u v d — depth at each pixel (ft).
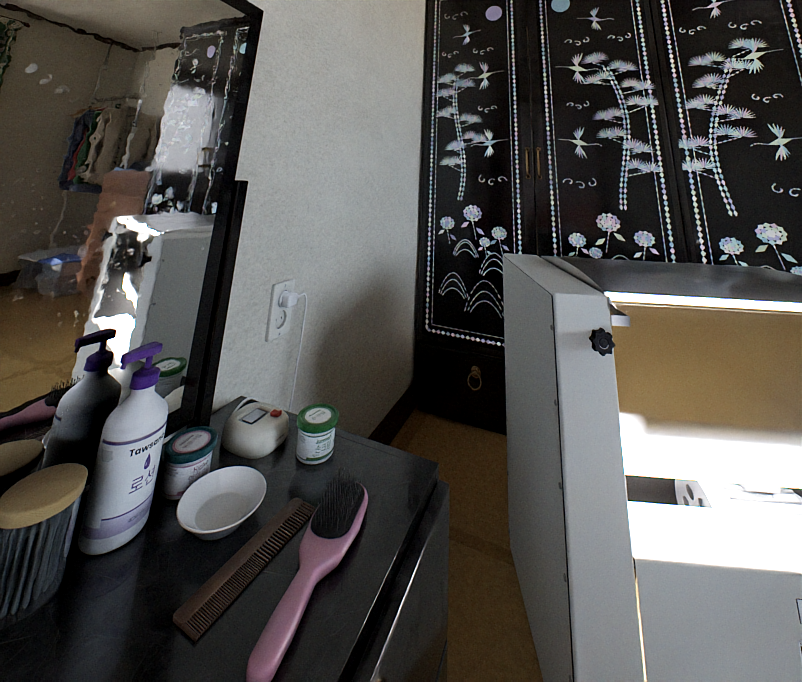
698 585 1.951
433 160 5.866
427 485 1.815
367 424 3.998
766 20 4.691
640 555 2.010
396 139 5.182
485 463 4.164
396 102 5.263
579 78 5.361
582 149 5.093
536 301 2.667
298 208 3.180
